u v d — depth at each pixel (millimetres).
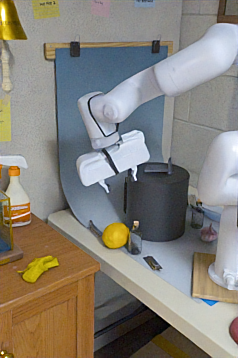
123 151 1120
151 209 1280
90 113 1031
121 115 989
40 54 1317
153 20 1567
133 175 1159
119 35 1488
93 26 1410
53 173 1479
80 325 1144
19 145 1361
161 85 918
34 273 1028
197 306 1035
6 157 1209
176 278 1138
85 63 1400
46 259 1077
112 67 1476
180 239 1337
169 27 1628
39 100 1360
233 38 883
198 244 1312
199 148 1710
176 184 1259
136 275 1147
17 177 1241
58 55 1328
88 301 1137
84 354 1189
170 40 1651
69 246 1182
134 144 1120
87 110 1040
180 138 1780
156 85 1023
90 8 1384
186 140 1756
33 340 1061
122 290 1914
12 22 1055
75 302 1117
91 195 1517
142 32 1550
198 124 1692
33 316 1037
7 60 1114
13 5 1062
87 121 1059
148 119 1661
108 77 1477
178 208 1299
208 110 1635
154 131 1702
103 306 1862
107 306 1879
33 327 1048
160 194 1259
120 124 1574
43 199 1484
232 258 1069
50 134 1424
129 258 1225
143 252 1256
